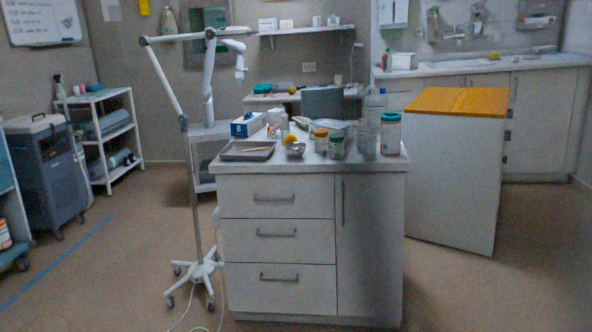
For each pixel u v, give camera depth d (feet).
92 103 11.688
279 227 6.078
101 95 12.313
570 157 10.720
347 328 6.618
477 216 8.100
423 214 8.733
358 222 0.222
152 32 13.192
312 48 12.556
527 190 10.846
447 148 8.083
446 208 8.411
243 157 5.913
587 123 10.324
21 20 10.909
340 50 0.183
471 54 11.895
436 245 8.686
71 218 11.284
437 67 11.797
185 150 7.184
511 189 10.958
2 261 8.421
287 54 12.724
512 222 9.388
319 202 5.863
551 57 10.631
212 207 11.209
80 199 10.749
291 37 12.559
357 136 0.200
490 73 10.414
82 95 12.533
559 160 10.772
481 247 8.217
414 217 8.871
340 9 0.176
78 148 11.403
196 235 7.646
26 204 9.814
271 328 6.738
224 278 8.116
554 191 10.702
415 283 7.562
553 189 10.811
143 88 13.784
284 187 5.880
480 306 6.930
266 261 6.279
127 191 12.770
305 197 5.874
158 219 10.786
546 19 11.016
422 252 8.475
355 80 0.189
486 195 7.901
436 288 7.402
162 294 7.817
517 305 6.921
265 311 6.543
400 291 6.067
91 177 12.475
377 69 11.560
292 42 12.597
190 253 9.087
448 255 8.325
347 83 0.189
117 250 9.484
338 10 0.176
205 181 11.458
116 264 8.937
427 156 8.353
